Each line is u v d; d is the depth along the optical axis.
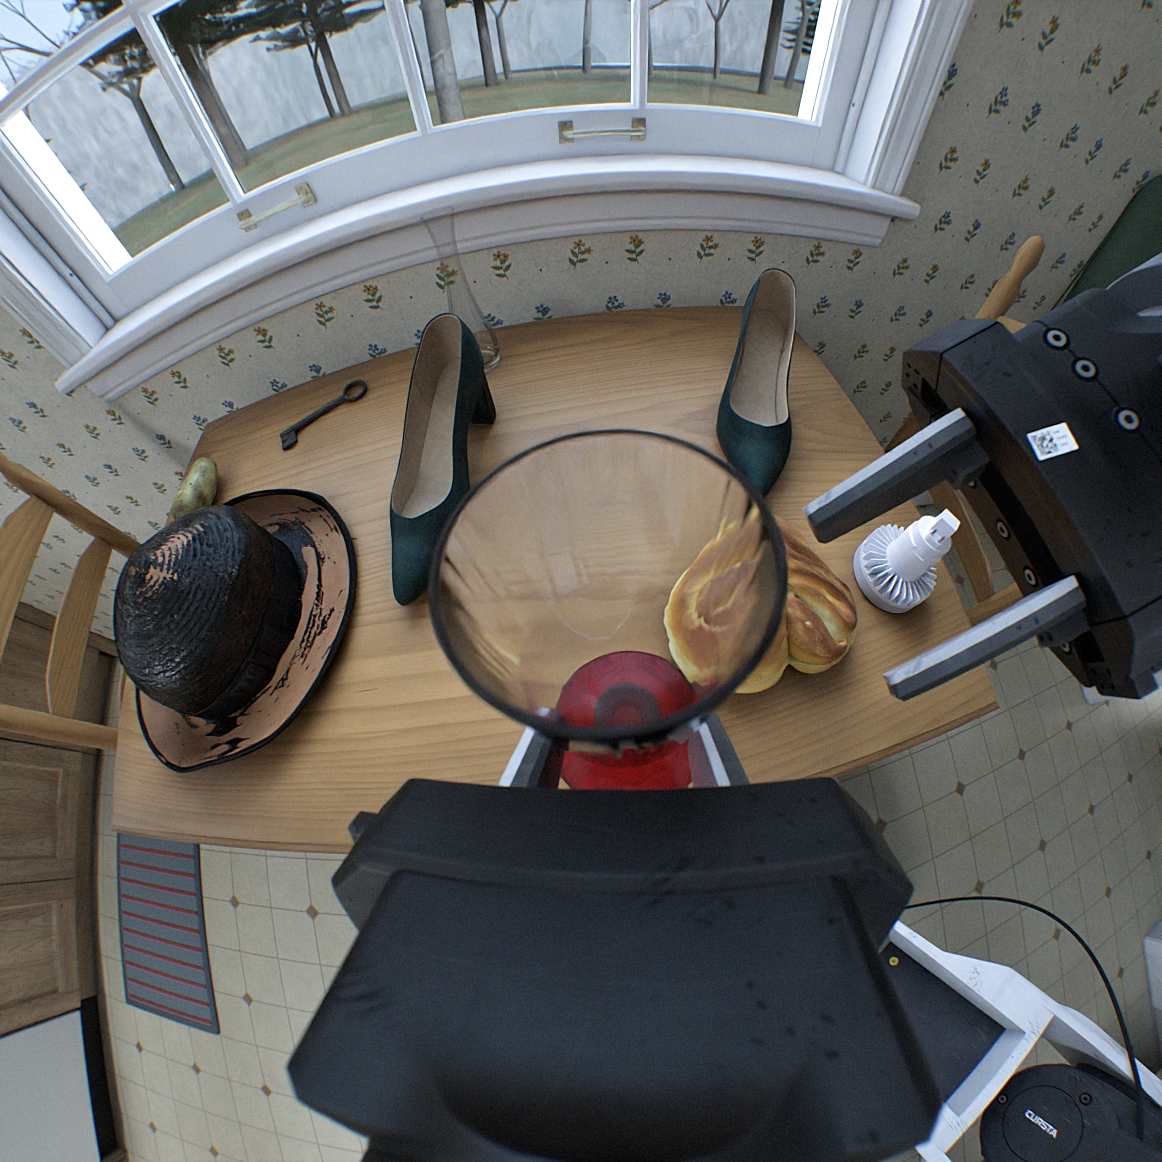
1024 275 0.272
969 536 0.474
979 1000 0.176
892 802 0.862
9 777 0.604
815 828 0.062
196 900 0.803
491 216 0.383
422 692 0.310
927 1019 0.201
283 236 0.352
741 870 0.057
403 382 0.461
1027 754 0.847
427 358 0.340
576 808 0.075
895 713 0.279
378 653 0.324
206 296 0.335
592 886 0.058
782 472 0.374
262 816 0.271
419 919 0.052
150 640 0.223
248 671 0.289
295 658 0.324
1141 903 0.562
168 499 0.655
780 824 0.065
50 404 0.365
